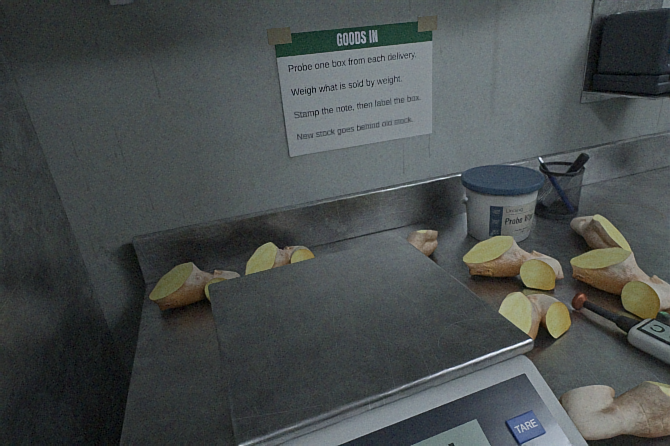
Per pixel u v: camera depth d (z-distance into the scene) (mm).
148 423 477
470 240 810
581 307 583
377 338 430
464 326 435
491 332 423
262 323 471
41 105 647
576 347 525
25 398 447
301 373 395
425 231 720
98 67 652
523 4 832
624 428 386
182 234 754
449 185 893
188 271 678
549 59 895
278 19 706
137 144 708
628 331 526
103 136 689
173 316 667
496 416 369
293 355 418
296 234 824
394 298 492
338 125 802
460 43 821
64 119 663
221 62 703
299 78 749
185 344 600
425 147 879
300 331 452
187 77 695
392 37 773
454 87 850
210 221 777
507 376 394
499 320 438
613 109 998
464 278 691
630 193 945
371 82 792
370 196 844
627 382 469
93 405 625
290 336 446
